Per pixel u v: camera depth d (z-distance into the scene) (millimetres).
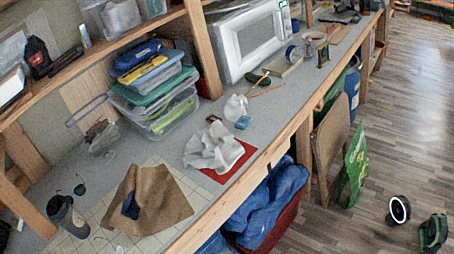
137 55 919
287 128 886
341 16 1654
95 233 592
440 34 3485
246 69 1183
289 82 1110
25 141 742
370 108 2313
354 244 1278
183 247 636
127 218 596
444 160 1553
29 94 504
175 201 671
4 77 526
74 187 766
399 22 4123
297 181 1237
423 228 1142
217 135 902
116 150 922
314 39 1358
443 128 1828
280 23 1310
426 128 1899
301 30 1612
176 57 916
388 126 2056
